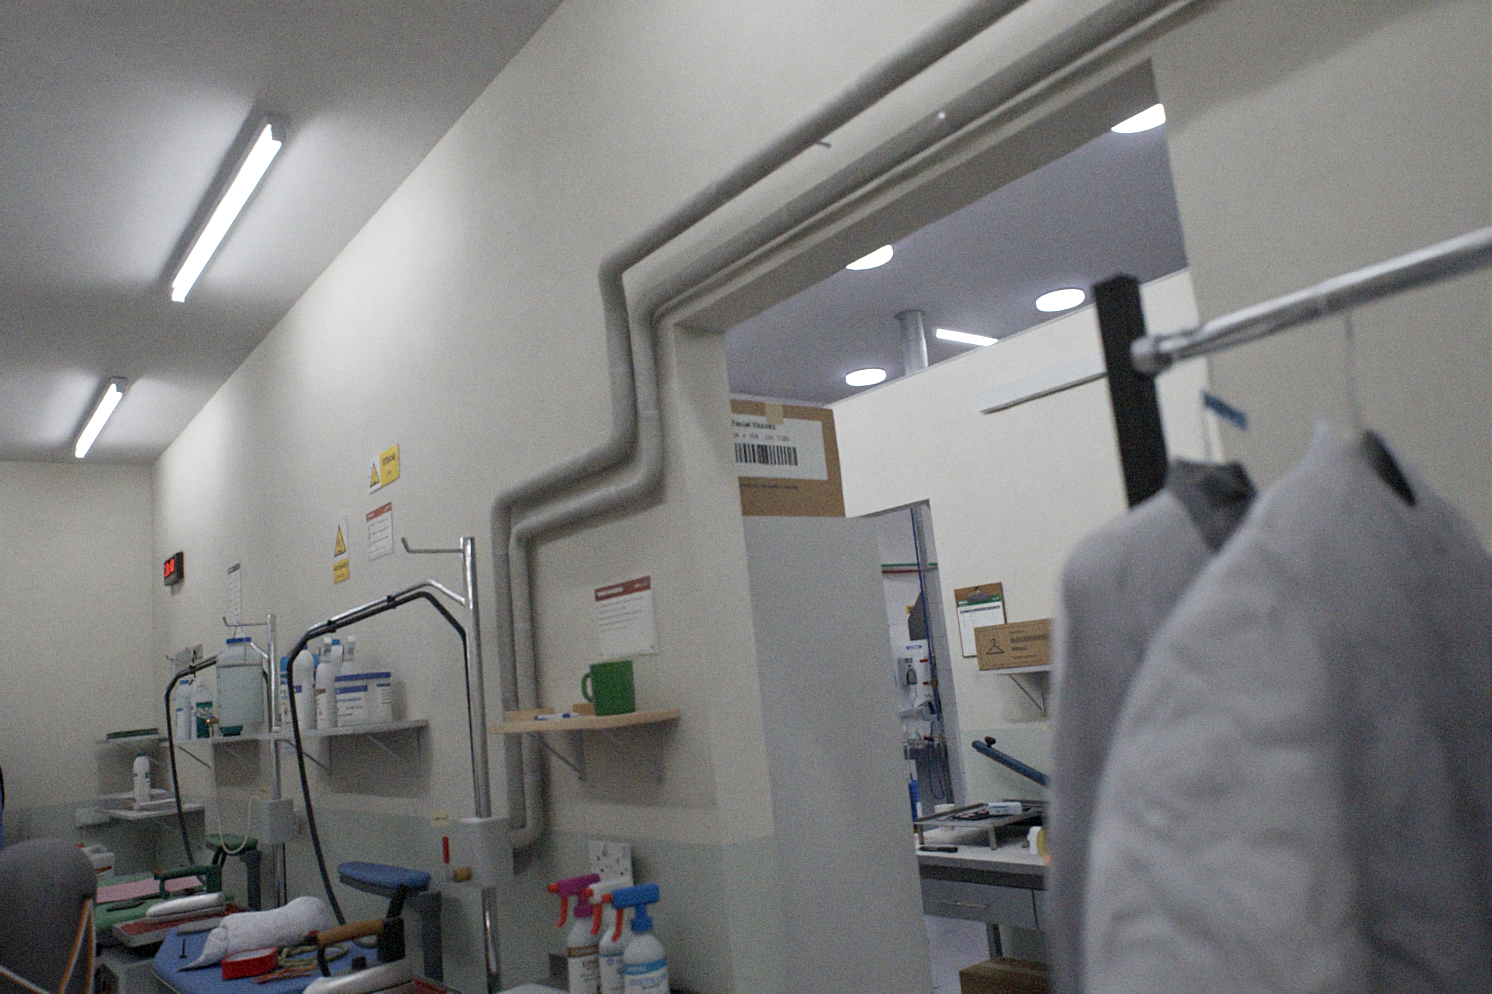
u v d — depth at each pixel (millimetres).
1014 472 3905
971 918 3234
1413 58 1038
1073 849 622
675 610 1992
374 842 3186
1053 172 5362
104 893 4086
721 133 1913
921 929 2224
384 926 2260
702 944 1904
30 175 2877
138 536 5983
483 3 2364
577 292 2307
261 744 4170
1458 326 1003
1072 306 7535
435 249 2924
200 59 2457
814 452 2365
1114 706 681
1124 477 876
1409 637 643
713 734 1900
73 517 5807
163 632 5710
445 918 2773
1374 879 571
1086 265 6741
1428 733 621
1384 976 562
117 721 5752
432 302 2932
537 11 2411
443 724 2811
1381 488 699
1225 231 1181
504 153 2602
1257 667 538
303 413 3837
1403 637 633
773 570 2163
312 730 3032
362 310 3373
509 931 2489
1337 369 1086
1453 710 698
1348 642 588
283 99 2648
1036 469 3830
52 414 4957
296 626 3846
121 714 5769
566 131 2361
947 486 4152
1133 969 519
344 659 3132
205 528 4998
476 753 2352
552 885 1995
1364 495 673
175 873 3448
